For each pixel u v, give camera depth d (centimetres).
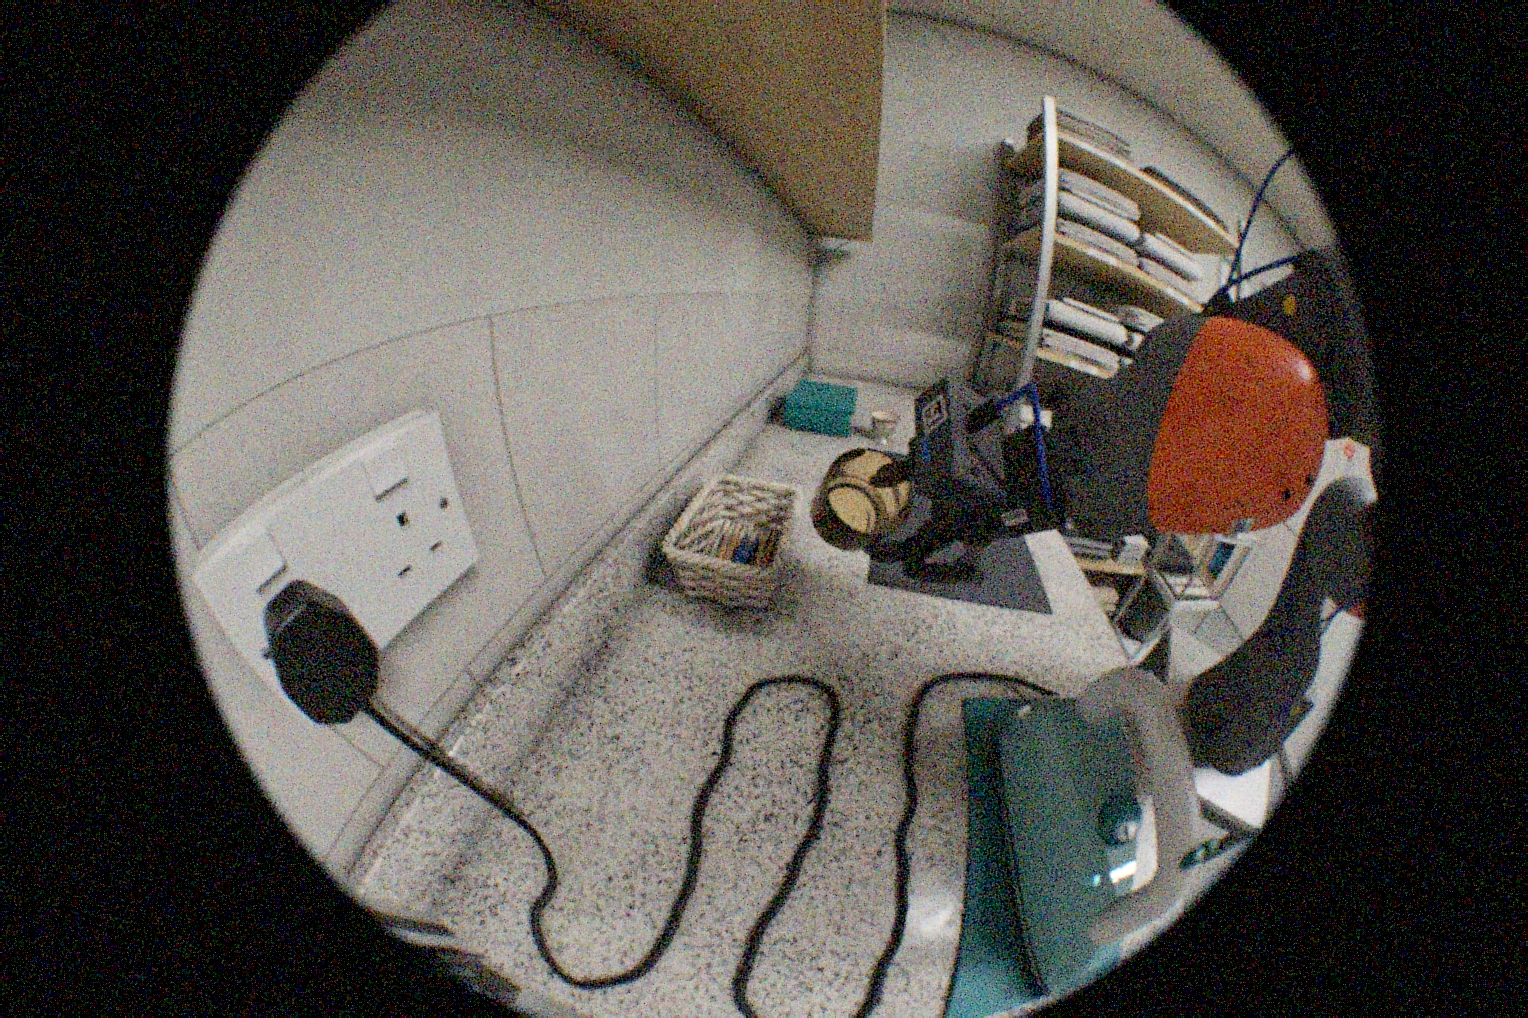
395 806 6.7
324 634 5.2
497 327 17.0
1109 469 15.0
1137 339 73.4
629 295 29.5
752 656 32.6
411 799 7.8
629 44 13.5
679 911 10.8
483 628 18.4
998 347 122.1
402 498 10.9
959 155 93.6
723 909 11.6
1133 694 13.3
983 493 18.5
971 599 40.0
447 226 11.2
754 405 74.0
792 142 35.8
